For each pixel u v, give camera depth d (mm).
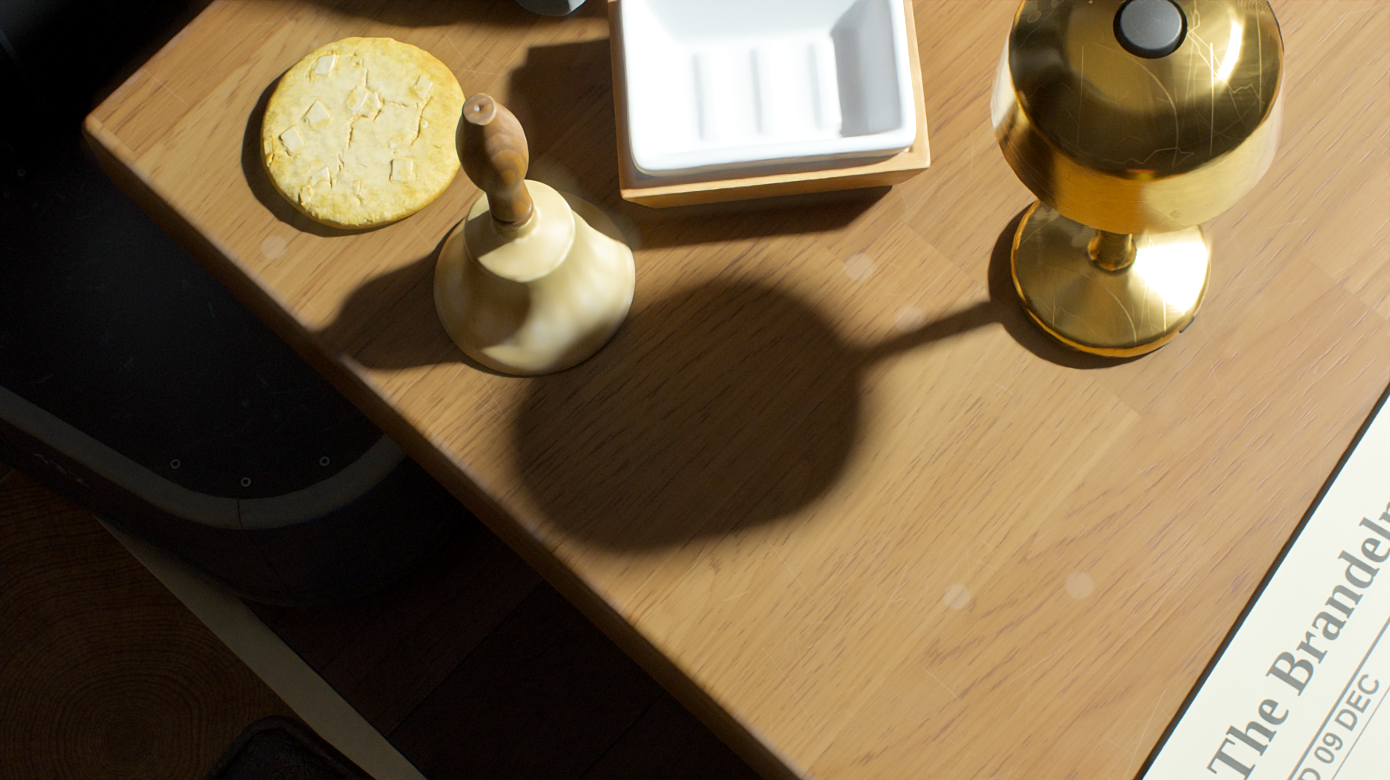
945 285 1111
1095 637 1055
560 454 1096
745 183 1093
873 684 1054
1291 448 1077
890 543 1074
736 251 1123
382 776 1998
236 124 1159
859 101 1119
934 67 1147
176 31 1947
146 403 1845
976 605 1062
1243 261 1107
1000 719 1045
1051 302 1091
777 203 1130
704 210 1131
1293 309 1098
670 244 1126
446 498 1956
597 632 2028
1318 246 1107
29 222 1900
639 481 1090
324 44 1170
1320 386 1085
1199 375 1090
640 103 1096
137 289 1876
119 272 1882
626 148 1102
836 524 1078
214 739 2018
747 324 1111
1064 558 1067
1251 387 1087
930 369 1099
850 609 1065
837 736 1047
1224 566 1061
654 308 1116
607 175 1139
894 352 1102
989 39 1150
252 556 1887
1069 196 945
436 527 1973
